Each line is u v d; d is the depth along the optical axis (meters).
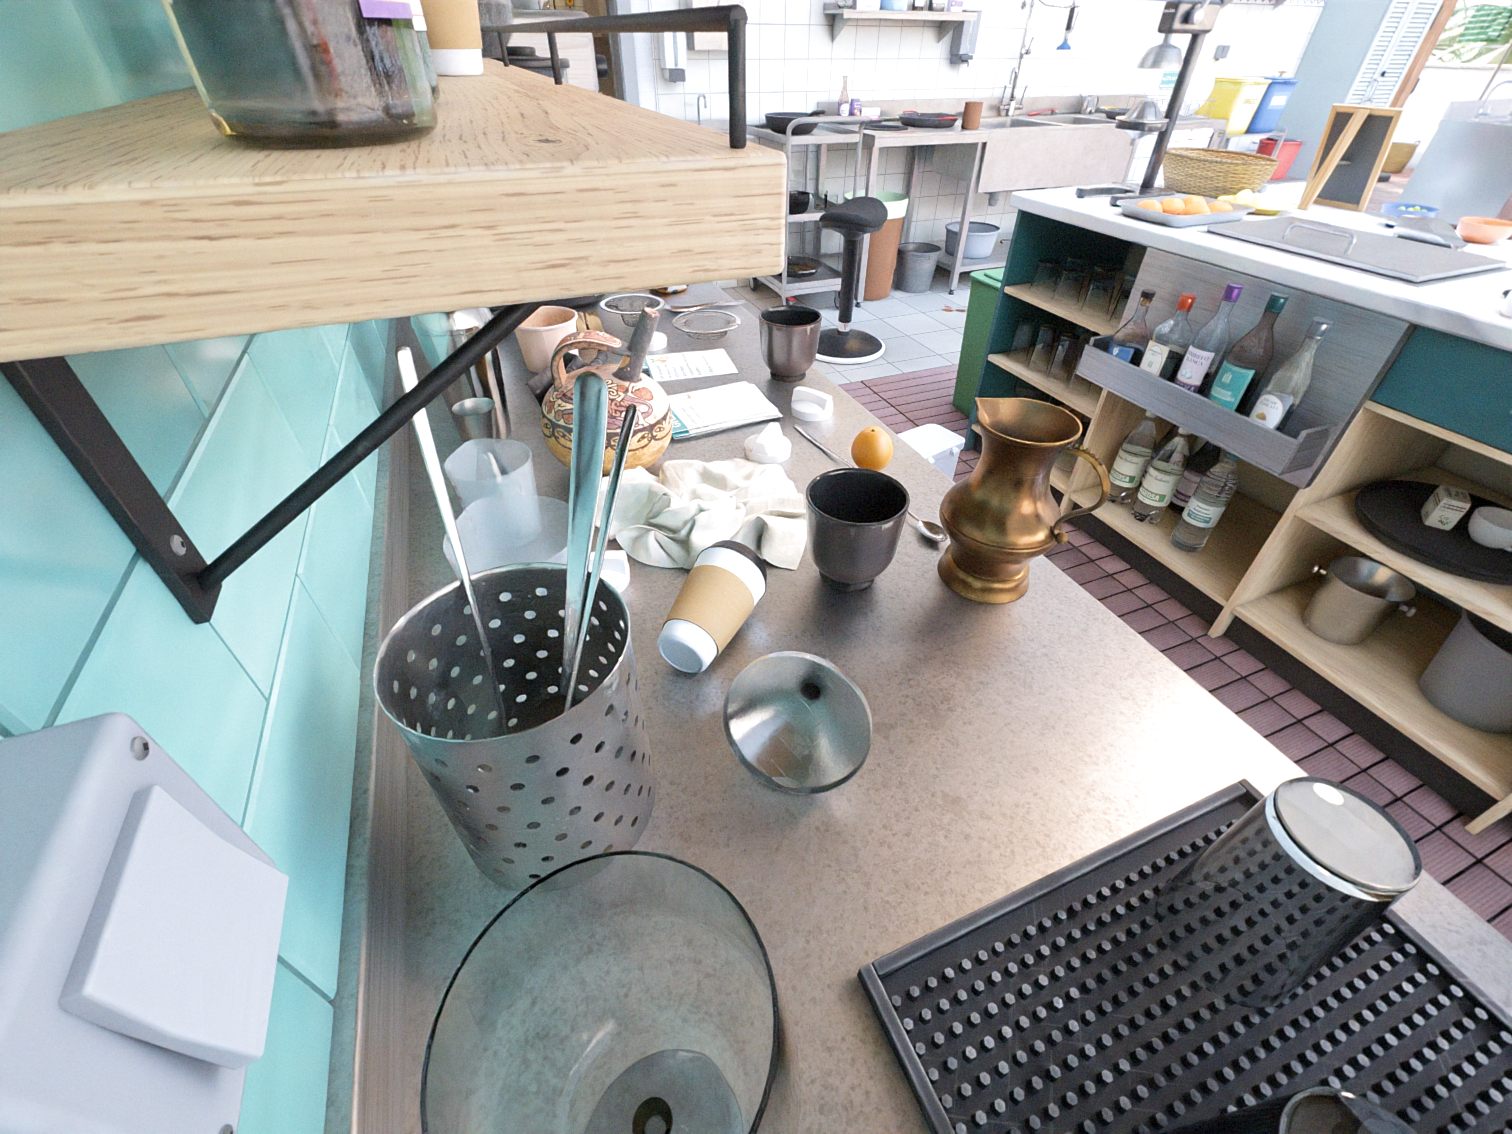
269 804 0.273
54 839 0.121
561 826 0.341
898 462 0.774
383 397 0.764
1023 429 0.547
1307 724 1.575
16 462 0.184
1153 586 1.969
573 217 0.178
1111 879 0.388
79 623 0.192
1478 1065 0.316
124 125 0.228
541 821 0.332
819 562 0.569
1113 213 1.800
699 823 0.417
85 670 0.192
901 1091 0.312
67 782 0.130
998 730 0.475
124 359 0.251
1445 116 5.074
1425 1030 0.330
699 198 0.188
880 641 0.544
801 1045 0.326
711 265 0.200
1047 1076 0.313
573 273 0.186
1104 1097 0.308
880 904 0.379
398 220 0.163
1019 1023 0.326
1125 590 1.957
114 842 0.132
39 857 0.118
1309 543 1.671
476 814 0.325
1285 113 5.133
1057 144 3.817
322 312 0.168
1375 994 0.342
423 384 0.242
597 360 0.867
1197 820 0.418
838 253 4.360
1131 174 4.977
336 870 0.319
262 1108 0.218
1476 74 7.836
